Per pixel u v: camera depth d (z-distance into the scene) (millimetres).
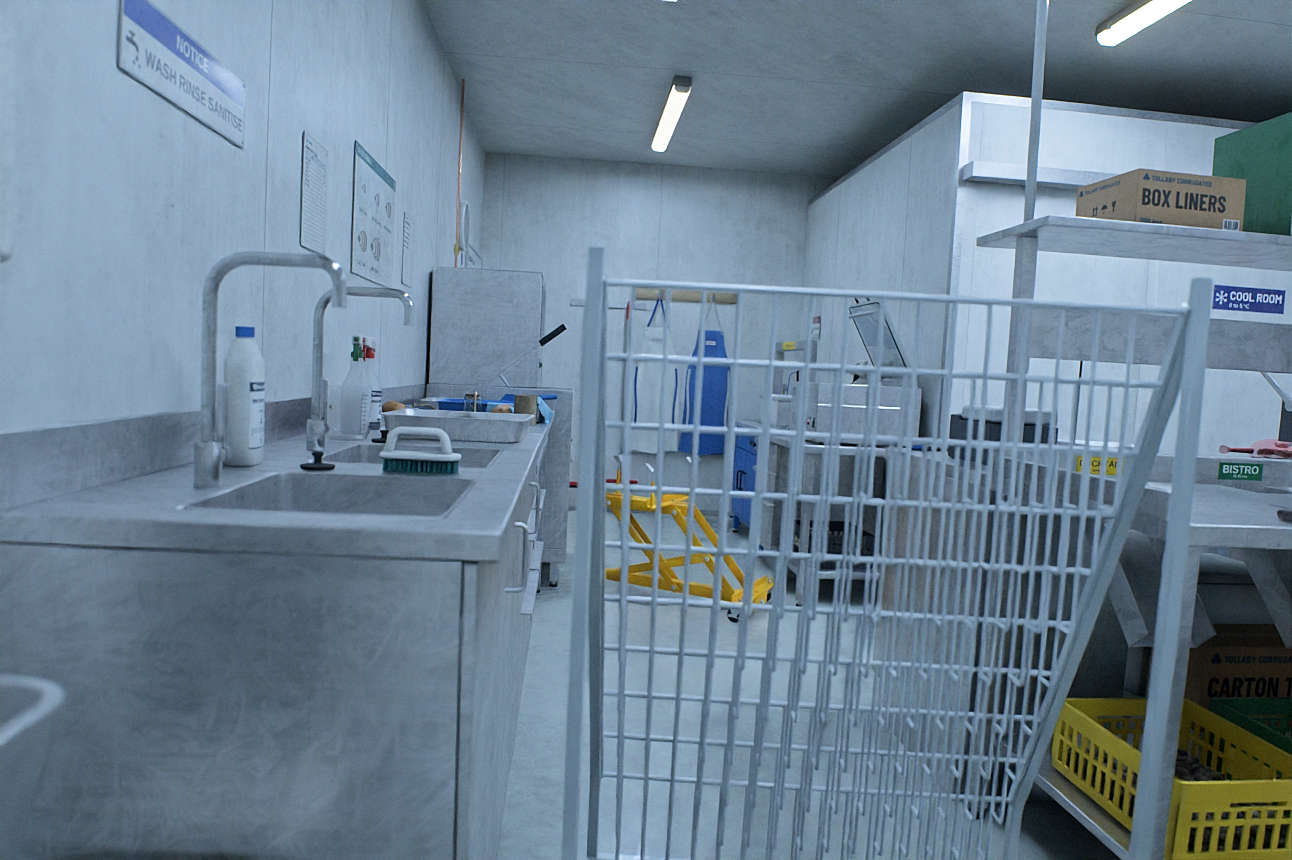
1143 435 1127
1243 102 4215
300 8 2056
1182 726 1948
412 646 1059
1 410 1033
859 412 3995
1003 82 4192
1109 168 3905
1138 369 3997
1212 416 3955
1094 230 1909
